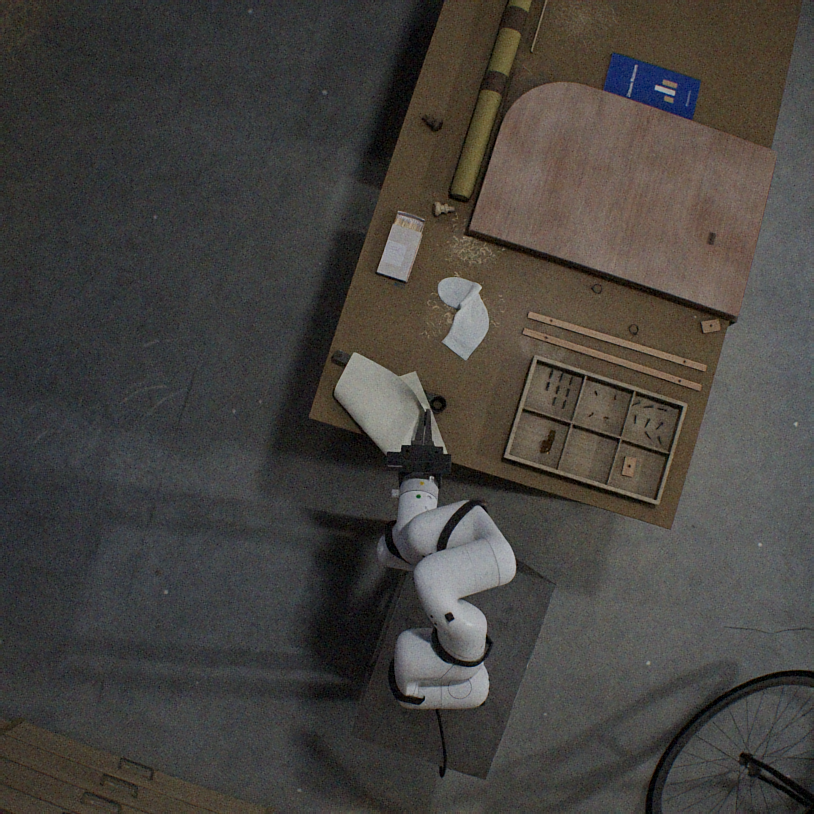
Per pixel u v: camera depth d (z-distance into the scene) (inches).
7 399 130.27
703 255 93.56
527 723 128.21
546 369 94.68
